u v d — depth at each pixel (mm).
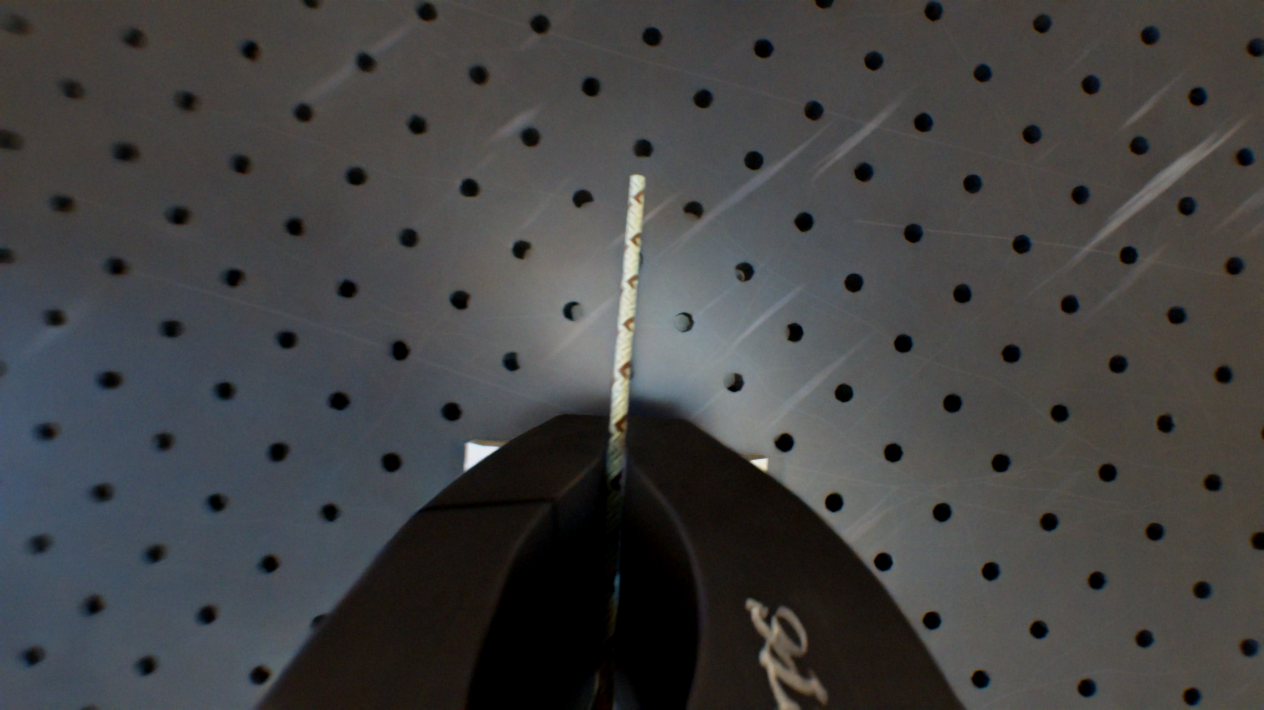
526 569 55
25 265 126
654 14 129
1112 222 132
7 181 126
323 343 128
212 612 132
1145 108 132
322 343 128
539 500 60
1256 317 133
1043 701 133
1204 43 132
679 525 57
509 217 129
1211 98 132
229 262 127
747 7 129
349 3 127
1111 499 133
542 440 82
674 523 59
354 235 128
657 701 71
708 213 130
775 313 130
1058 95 131
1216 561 134
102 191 126
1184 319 133
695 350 130
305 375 128
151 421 127
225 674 129
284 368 128
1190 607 134
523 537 53
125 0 126
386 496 129
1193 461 133
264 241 127
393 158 128
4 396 127
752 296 130
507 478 66
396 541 51
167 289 127
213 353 128
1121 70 131
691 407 130
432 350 129
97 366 127
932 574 132
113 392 127
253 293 128
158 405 127
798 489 131
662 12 129
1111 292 132
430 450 129
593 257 129
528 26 128
